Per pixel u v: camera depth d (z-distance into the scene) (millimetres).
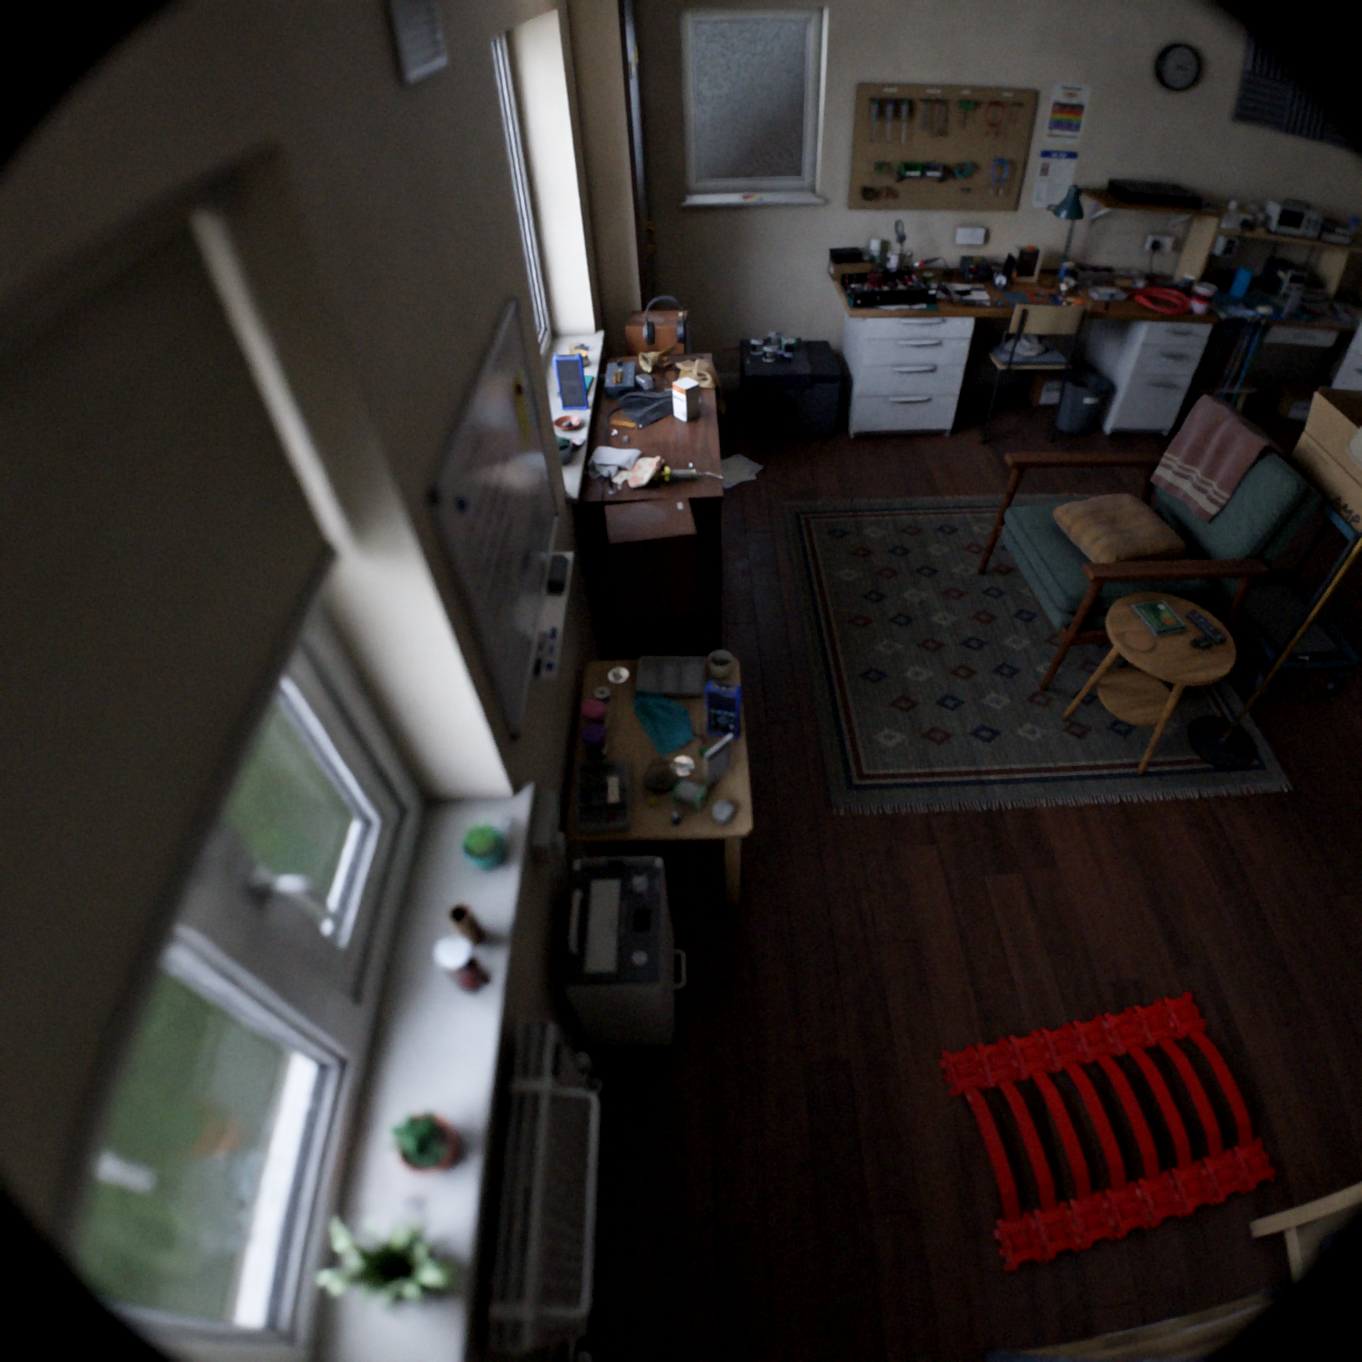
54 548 538
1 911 468
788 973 2175
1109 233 3872
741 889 2363
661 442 2590
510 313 1572
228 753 766
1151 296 3768
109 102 426
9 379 486
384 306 945
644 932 1742
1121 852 2386
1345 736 2650
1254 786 2526
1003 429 4224
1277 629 2818
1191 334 3644
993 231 3894
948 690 2889
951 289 3818
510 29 2278
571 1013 1997
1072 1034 1997
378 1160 1081
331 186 784
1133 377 3879
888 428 4129
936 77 3339
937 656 3014
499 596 1441
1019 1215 1697
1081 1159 1744
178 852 675
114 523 604
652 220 3865
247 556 812
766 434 4183
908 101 3355
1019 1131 1847
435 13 1060
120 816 601
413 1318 934
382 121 915
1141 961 2134
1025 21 3121
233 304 789
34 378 511
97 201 437
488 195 1451
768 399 4036
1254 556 2514
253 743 800
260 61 616
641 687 2290
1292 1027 1954
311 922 1088
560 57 2352
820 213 3843
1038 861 2383
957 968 2161
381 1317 933
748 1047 2037
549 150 2579
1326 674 2869
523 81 2403
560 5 2308
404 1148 980
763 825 2518
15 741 494
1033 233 3893
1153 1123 1827
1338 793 2481
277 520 876
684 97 3547
